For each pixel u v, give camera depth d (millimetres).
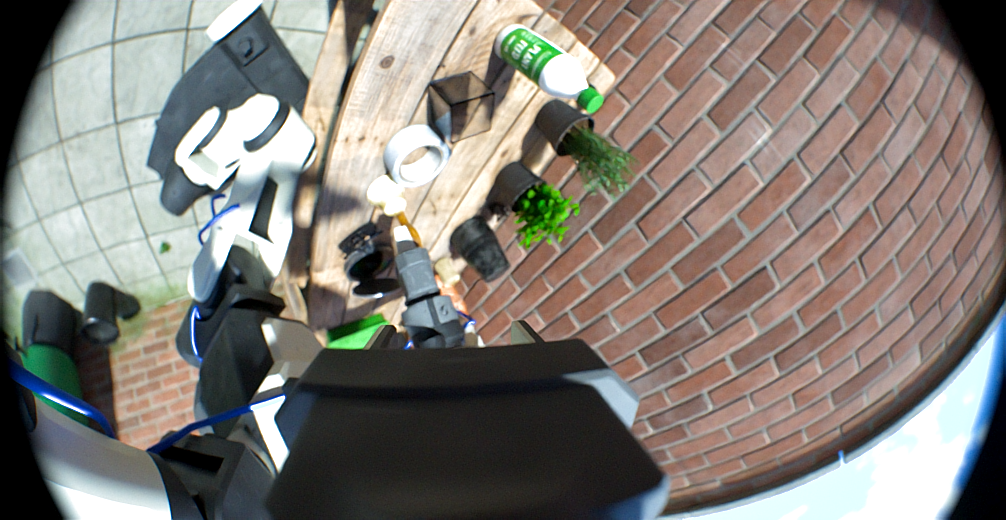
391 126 419
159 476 62
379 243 664
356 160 430
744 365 583
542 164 838
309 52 719
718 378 634
